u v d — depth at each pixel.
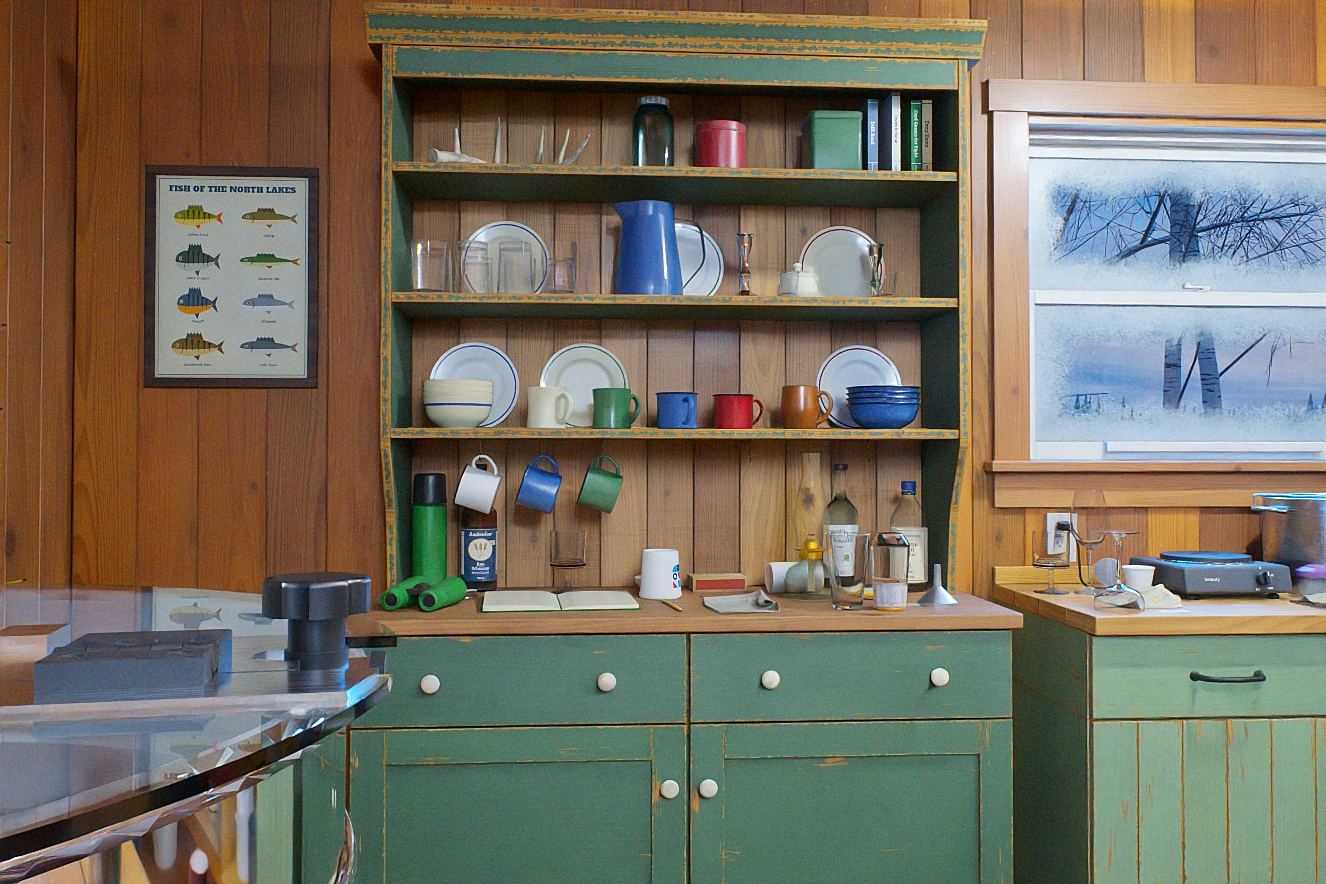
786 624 2.136
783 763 2.151
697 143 2.466
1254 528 2.725
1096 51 2.719
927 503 2.606
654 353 2.613
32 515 2.350
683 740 2.130
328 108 2.588
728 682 2.138
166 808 0.227
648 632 2.119
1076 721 2.211
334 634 0.340
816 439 2.498
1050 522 2.662
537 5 2.625
